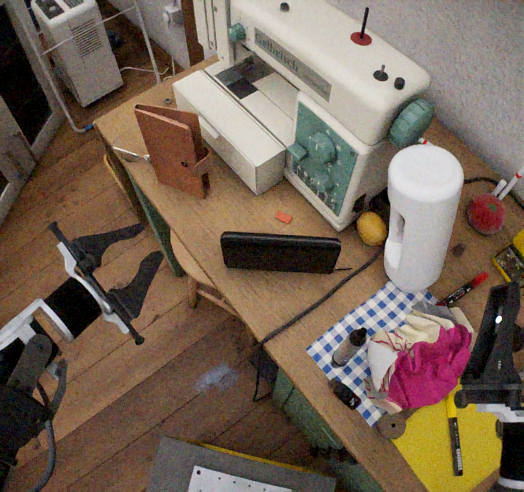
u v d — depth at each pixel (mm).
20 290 1429
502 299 303
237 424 1251
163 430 1238
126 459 1195
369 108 444
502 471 272
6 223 1551
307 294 640
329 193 616
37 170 1661
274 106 690
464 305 631
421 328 592
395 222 556
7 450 336
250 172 660
